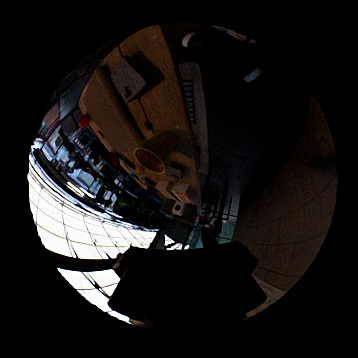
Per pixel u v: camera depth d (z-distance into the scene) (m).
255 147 0.894
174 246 8.699
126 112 0.220
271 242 0.390
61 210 1.255
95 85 0.115
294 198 0.307
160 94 0.162
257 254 0.481
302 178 0.250
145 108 0.205
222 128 0.912
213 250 0.056
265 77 0.242
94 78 0.085
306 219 0.144
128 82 0.117
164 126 0.244
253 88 0.408
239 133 0.866
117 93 0.165
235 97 0.572
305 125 0.151
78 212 2.141
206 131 0.780
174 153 0.330
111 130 0.320
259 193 0.926
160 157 0.211
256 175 1.148
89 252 1.307
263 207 0.742
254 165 1.107
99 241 2.250
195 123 0.752
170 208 0.753
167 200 0.799
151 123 0.244
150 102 0.186
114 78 0.100
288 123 0.346
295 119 0.238
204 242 0.097
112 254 2.222
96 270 0.875
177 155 0.333
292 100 0.174
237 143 0.979
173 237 12.521
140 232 7.110
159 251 0.058
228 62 0.245
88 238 1.813
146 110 0.210
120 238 3.856
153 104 0.190
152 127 0.259
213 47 0.157
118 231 4.393
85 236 1.735
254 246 0.605
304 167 0.233
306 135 0.170
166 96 0.164
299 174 0.286
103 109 0.219
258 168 1.091
